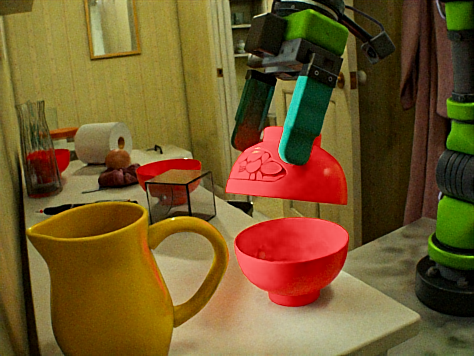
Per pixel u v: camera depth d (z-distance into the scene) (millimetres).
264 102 489
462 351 626
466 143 687
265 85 486
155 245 378
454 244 721
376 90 1766
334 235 519
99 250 333
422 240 1013
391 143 1750
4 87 1497
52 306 359
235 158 3250
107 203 409
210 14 2984
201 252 642
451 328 685
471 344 638
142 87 3563
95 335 339
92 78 3384
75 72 3321
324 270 446
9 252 562
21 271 692
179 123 3750
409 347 656
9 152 1106
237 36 3446
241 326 458
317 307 478
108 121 3501
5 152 927
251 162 431
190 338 444
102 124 1227
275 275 445
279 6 427
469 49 644
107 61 3407
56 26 3193
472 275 721
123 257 345
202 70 3316
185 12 3403
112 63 3426
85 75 3358
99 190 1002
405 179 1717
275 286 453
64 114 3348
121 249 342
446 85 1292
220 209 811
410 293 805
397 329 425
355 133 1651
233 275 568
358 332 426
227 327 458
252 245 533
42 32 3160
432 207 1447
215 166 3439
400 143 1705
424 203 1469
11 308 435
